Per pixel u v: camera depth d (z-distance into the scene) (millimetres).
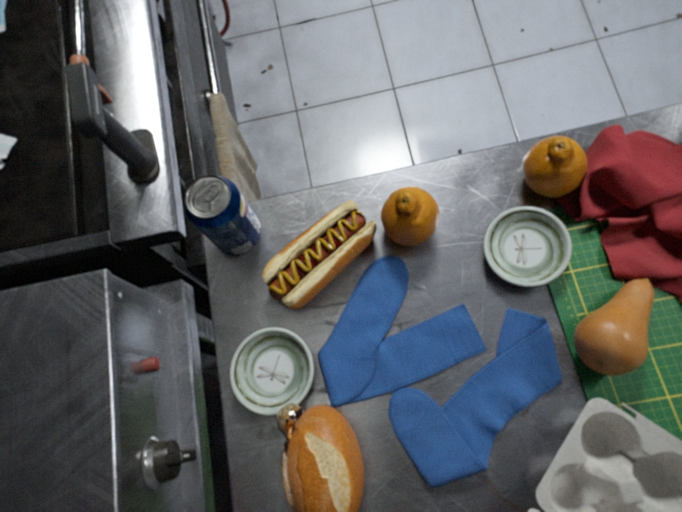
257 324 644
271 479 592
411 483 579
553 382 587
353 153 1712
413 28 1831
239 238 619
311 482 506
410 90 1762
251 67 1840
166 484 588
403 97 1757
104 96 665
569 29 1777
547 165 609
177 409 652
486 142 1685
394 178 686
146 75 800
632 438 543
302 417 549
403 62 1796
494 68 1761
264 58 1846
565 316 614
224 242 615
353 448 534
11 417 505
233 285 661
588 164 641
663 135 673
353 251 621
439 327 620
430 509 570
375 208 676
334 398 602
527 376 598
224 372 631
